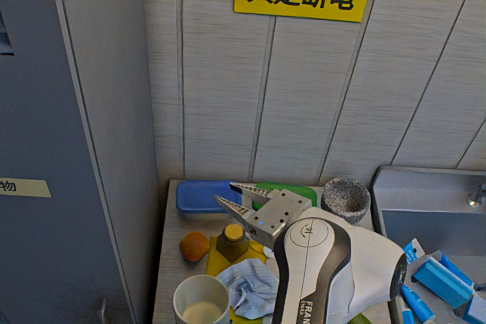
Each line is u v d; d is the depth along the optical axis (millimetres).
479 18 958
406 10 951
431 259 1388
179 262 1200
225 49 1034
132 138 918
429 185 1356
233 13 965
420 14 957
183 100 1152
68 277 882
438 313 1377
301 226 616
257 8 950
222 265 1200
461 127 1204
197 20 979
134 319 1060
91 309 992
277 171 1345
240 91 1124
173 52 1040
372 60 1050
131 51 851
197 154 1294
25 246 799
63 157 622
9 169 642
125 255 904
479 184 1351
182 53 1047
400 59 1046
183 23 984
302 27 989
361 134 1229
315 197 1278
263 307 1112
